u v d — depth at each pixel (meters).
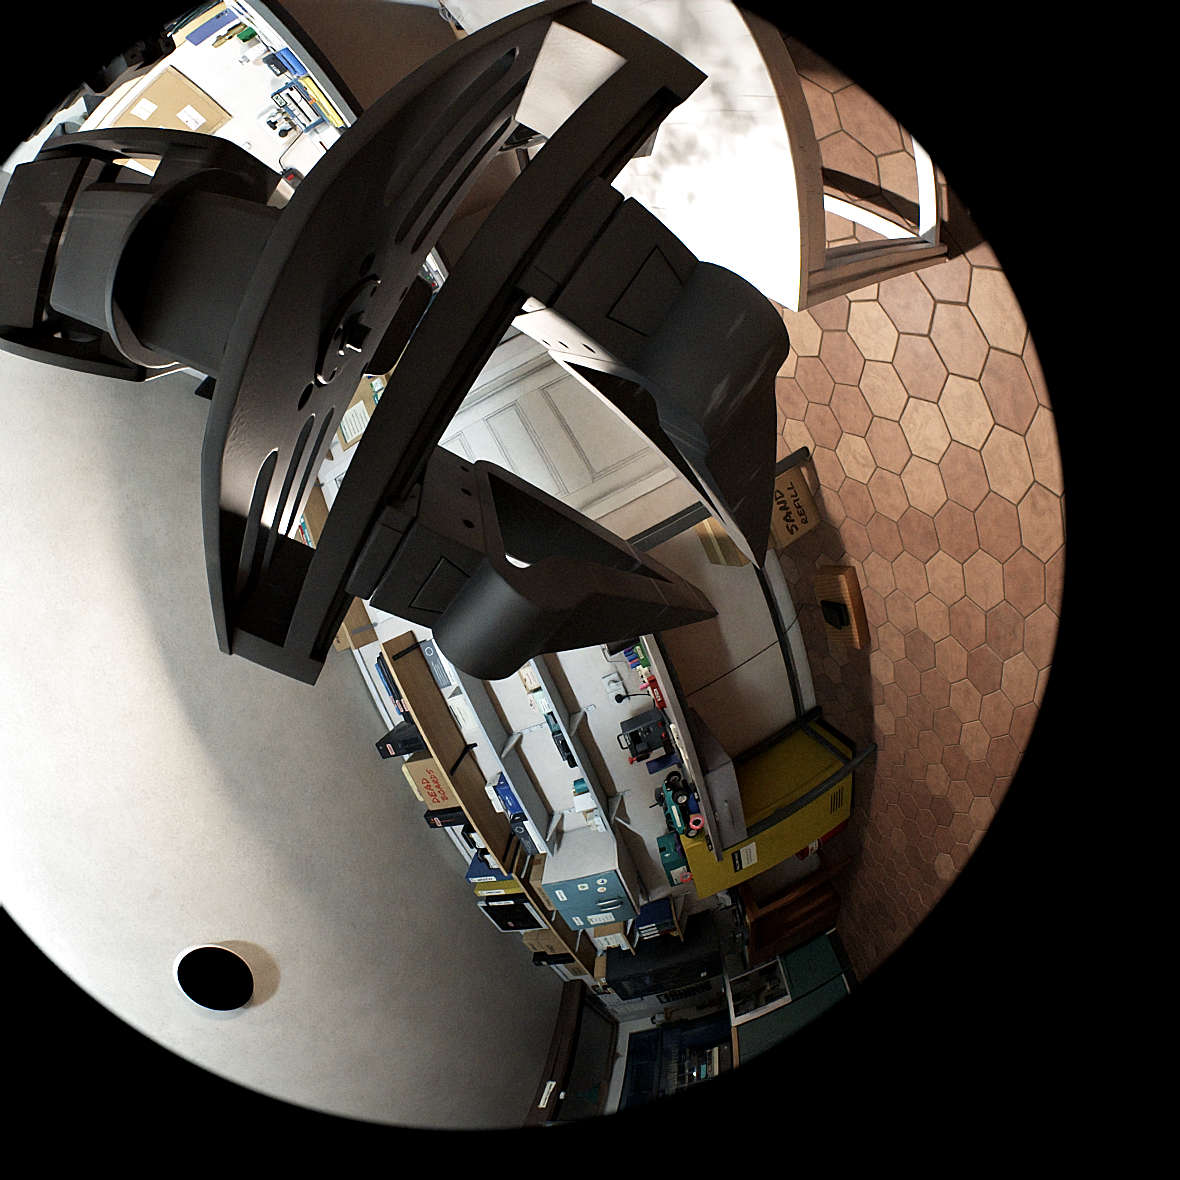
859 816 0.603
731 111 0.073
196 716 0.911
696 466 0.052
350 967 0.621
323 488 2.061
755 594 1.338
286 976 0.421
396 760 1.752
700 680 1.395
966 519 0.222
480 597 0.052
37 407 0.576
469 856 1.649
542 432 1.793
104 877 0.252
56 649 0.520
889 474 0.485
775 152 0.078
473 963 1.026
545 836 1.363
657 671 0.938
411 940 0.935
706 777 0.860
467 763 1.621
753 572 1.348
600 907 1.028
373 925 0.879
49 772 0.311
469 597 0.053
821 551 0.937
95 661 0.643
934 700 0.317
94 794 0.412
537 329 0.054
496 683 1.692
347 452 2.021
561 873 1.186
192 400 1.491
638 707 1.478
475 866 1.469
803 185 0.085
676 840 1.099
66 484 0.704
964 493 0.218
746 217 0.162
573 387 1.759
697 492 0.074
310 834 1.013
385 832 1.344
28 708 0.344
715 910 1.099
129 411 1.061
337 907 0.838
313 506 1.905
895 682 0.538
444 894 1.326
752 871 0.810
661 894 1.269
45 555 0.571
